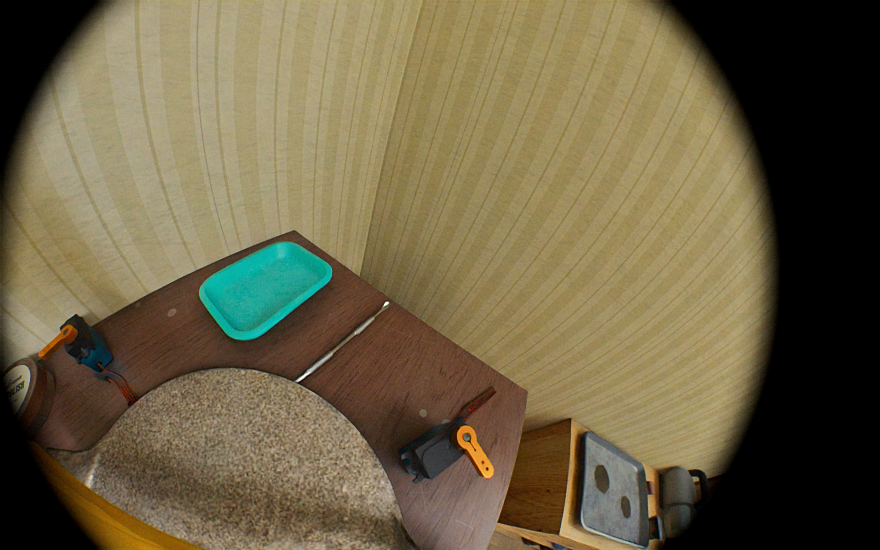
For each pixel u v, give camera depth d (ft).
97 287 0.305
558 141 0.652
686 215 0.364
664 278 0.518
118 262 0.352
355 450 0.343
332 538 0.199
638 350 0.695
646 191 0.474
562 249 0.854
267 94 0.497
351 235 1.481
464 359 0.620
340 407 0.435
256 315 0.552
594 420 1.021
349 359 0.541
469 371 0.587
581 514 0.511
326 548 0.182
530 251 0.972
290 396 0.394
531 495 0.909
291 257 0.781
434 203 1.202
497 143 0.829
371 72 0.742
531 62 0.533
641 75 0.271
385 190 1.369
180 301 0.505
